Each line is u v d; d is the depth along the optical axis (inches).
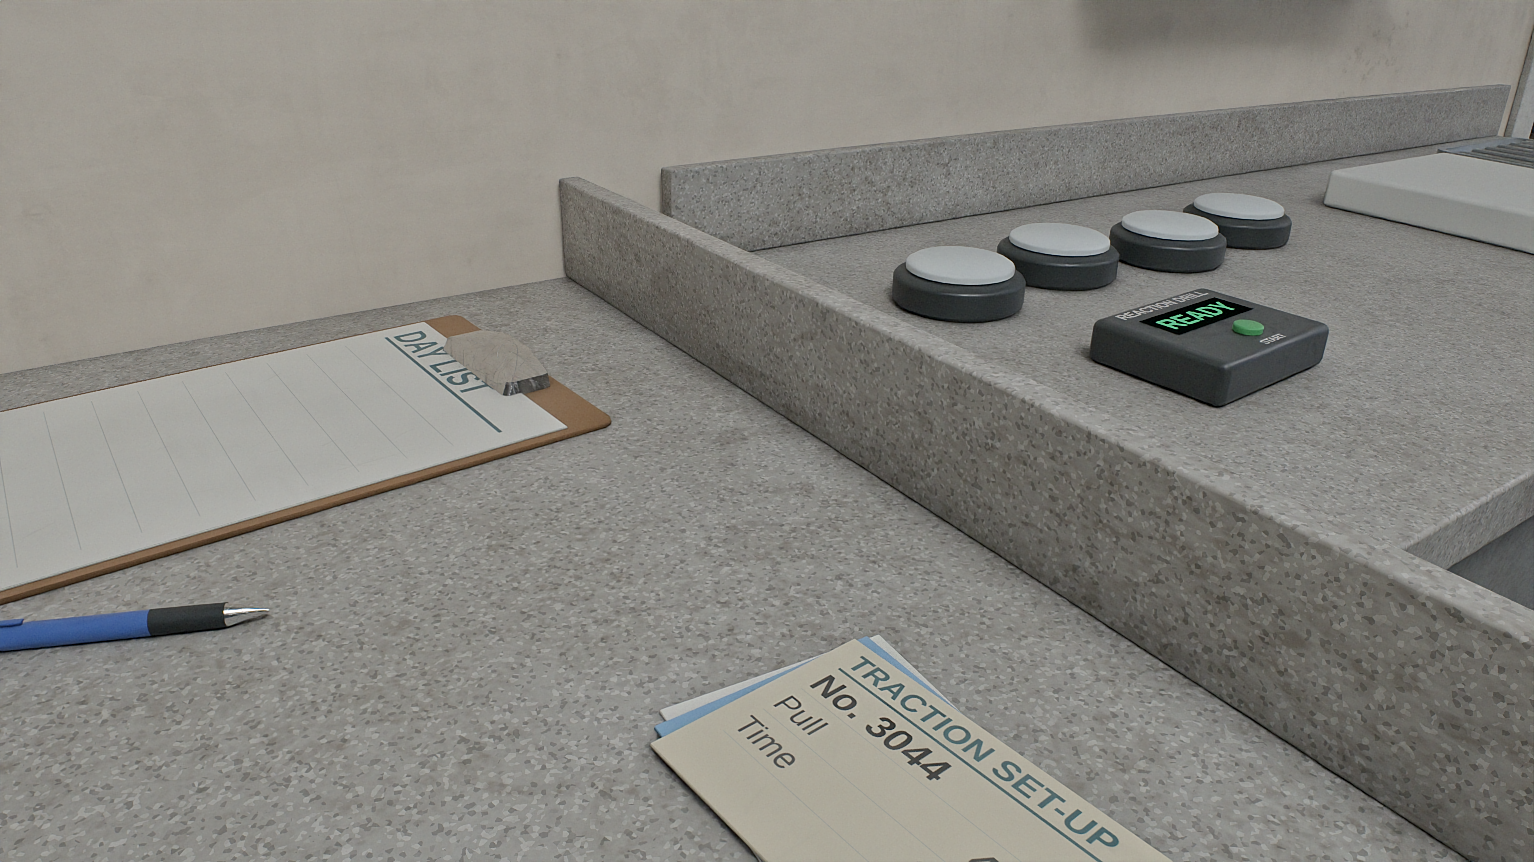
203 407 23.08
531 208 31.69
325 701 14.46
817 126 36.31
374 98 28.01
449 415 22.83
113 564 17.28
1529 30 62.85
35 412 22.74
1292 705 13.64
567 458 21.40
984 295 28.86
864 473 20.94
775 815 12.46
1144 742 13.90
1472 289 33.15
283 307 28.74
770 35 33.95
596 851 12.14
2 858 11.75
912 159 38.06
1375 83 55.06
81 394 23.79
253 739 13.73
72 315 25.90
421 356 26.04
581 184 30.83
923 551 18.28
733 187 34.32
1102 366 26.42
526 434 22.00
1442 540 19.60
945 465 18.81
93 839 12.08
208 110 25.90
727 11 32.78
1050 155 41.95
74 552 17.52
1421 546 19.06
